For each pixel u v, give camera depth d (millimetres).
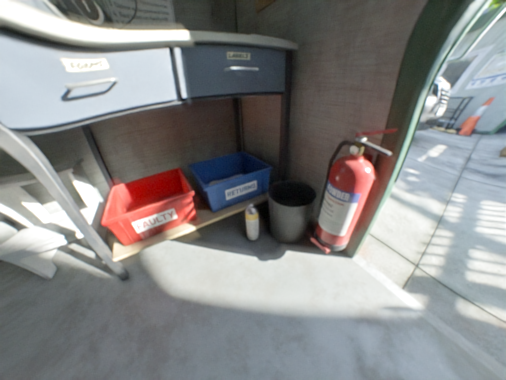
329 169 606
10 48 280
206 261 801
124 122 868
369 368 415
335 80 553
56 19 274
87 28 292
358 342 479
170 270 758
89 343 478
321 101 641
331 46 505
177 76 479
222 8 804
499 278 608
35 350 471
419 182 1371
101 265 765
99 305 592
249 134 1241
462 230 845
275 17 639
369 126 515
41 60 296
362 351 455
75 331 506
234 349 495
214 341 515
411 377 391
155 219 704
